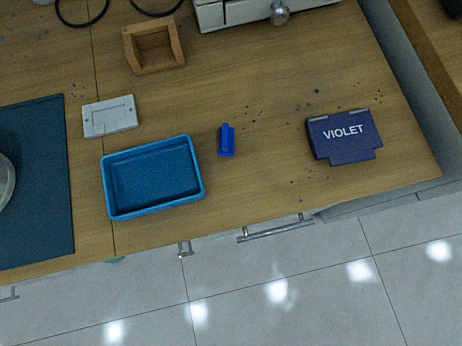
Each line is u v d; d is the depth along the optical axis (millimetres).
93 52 494
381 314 1049
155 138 438
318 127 410
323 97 443
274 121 435
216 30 481
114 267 1153
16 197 419
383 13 471
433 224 1133
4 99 475
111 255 389
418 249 1108
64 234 399
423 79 421
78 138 446
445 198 1160
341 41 472
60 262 390
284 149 421
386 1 458
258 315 1071
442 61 383
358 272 1096
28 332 1099
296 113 437
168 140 399
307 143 422
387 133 420
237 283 1109
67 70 486
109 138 443
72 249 392
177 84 465
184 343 1057
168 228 396
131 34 442
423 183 475
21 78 486
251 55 474
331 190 399
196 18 504
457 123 382
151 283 1126
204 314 1082
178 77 469
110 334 1080
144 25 442
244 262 1131
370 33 474
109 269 1151
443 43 391
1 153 439
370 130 404
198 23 472
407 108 430
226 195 405
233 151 403
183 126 442
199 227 394
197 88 461
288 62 466
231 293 1099
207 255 1146
